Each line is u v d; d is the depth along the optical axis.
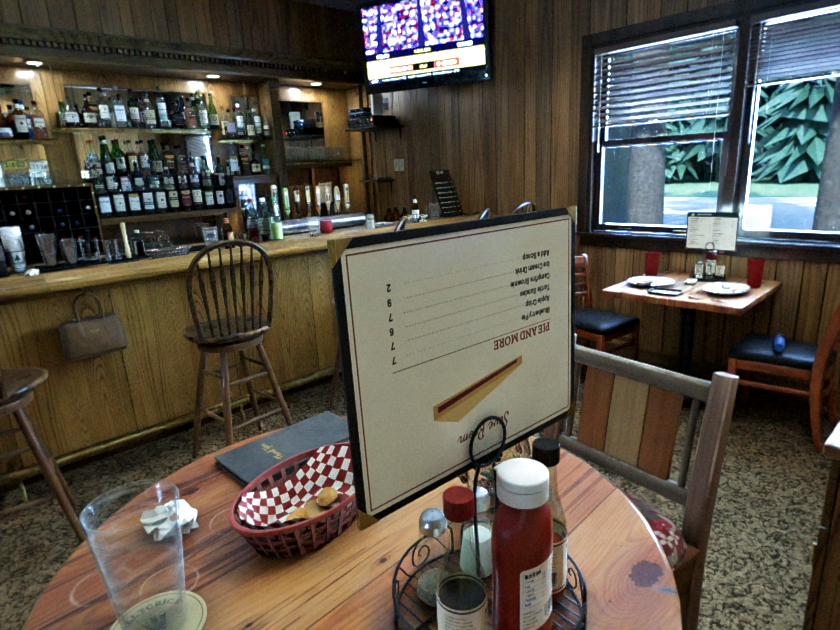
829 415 3.029
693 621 1.184
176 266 2.929
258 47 4.834
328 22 5.257
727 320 3.560
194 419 2.965
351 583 0.624
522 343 0.533
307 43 5.144
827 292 3.127
